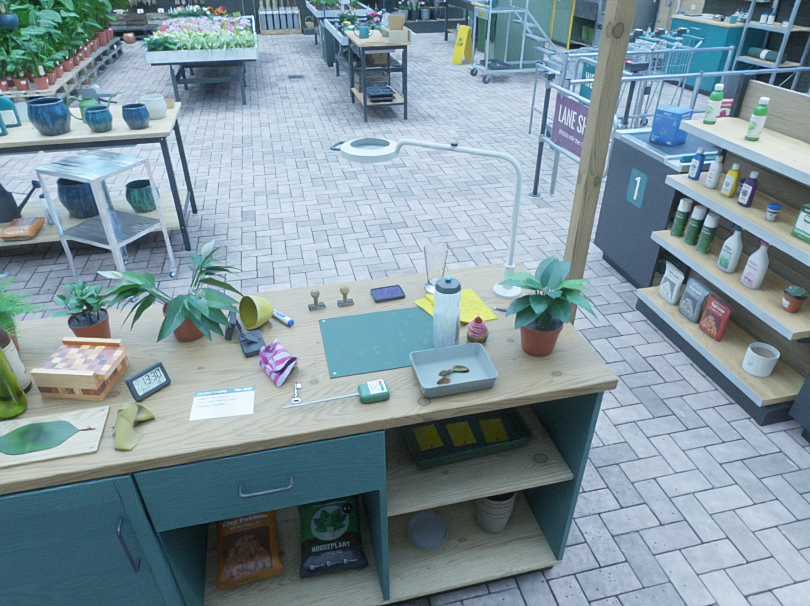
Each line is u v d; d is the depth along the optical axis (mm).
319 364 1536
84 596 1452
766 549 2092
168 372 1510
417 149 6051
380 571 1803
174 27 7997
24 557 1332
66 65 8034
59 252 4092
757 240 2579
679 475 2379
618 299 3535
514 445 1792
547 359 1551
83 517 1308
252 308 1711
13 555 1321
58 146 3548
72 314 1556
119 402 1413
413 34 7620
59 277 3794
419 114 7254
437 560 1938
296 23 13259
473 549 1972
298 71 9615
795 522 2189
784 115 2604
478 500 1955
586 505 2256
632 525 2179
